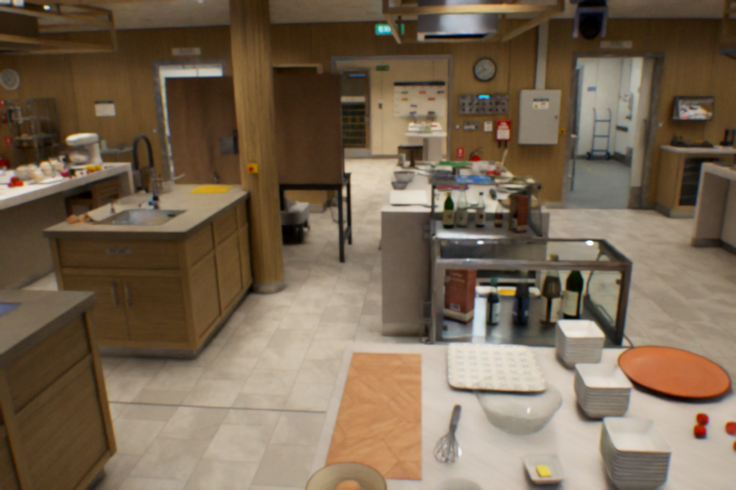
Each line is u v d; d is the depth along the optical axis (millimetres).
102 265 3448
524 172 7741
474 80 7454
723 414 1372
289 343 3841
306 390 3243
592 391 1331
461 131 7658
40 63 7879
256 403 3112
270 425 2907
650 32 7093
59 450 2138
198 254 3588
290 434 2830
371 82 12875
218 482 2481
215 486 2455
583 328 1669
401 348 1763
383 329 3929
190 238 3457
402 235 3722
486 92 7485
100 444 2427
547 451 1252
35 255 5099
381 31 7032
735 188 5600
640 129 7554
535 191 7801
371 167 11976
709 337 3819
